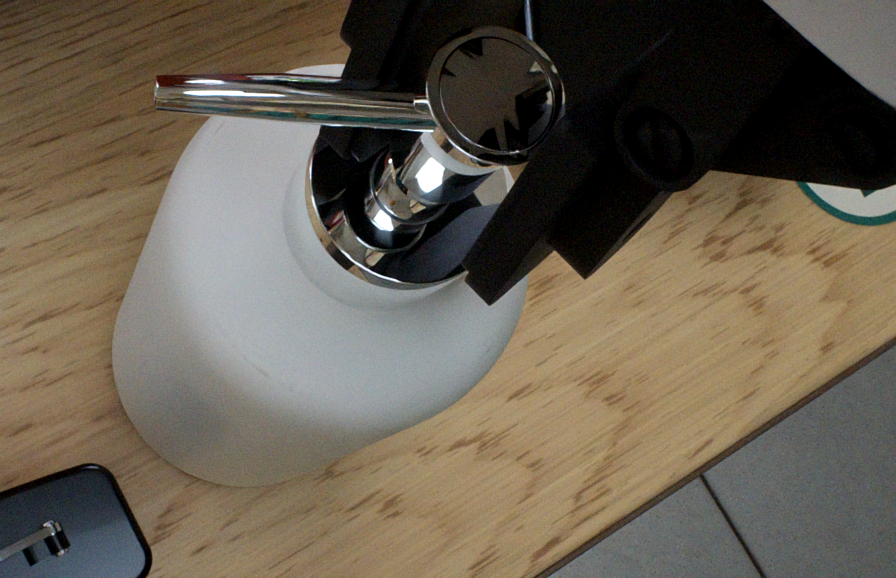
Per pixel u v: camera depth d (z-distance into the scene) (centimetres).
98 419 32.3
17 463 31.5
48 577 21.7
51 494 22.0
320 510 33.4
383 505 33.9
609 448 36.1
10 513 21.8
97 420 32.3
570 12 35.8
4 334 32.1
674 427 36.9
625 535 113.9
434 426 34.8
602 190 16.3
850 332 39.3
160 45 34.8
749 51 12.8
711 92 13.5
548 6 35.5
